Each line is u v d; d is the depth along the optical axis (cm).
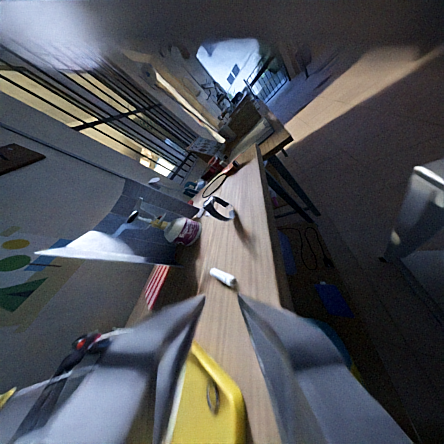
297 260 72.8
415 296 45.6
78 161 50.6
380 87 104.2
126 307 42.3
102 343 22.6
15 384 26.3
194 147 100.5
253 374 9.2
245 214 21.0
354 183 80.9
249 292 12.9
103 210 49.3
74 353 25.7
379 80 108.8
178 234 28.6
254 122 78.3
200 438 9.4
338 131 113.6
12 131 41.4
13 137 41.2
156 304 29.4
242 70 644.1
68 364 24.2
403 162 67.9
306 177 113.8
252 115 74.9
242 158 38.1
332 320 50.8
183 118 127.6
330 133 119.8
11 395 15.2
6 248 32.0
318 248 67.9
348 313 46.9
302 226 81.3
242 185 27.9
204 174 93.0
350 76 142.6
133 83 101.1
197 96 187.7
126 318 41.2
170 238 29.4
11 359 27.0
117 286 42.9
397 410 33.8
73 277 37.4
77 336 33.6
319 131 133.4
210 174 92.4
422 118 71.7
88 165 52.4
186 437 10.1
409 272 39.1
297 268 70.6
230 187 32.9
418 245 27.5
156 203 37.4
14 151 38.8
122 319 40.5
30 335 29.5
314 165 114.0
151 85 110.8
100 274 41.4
